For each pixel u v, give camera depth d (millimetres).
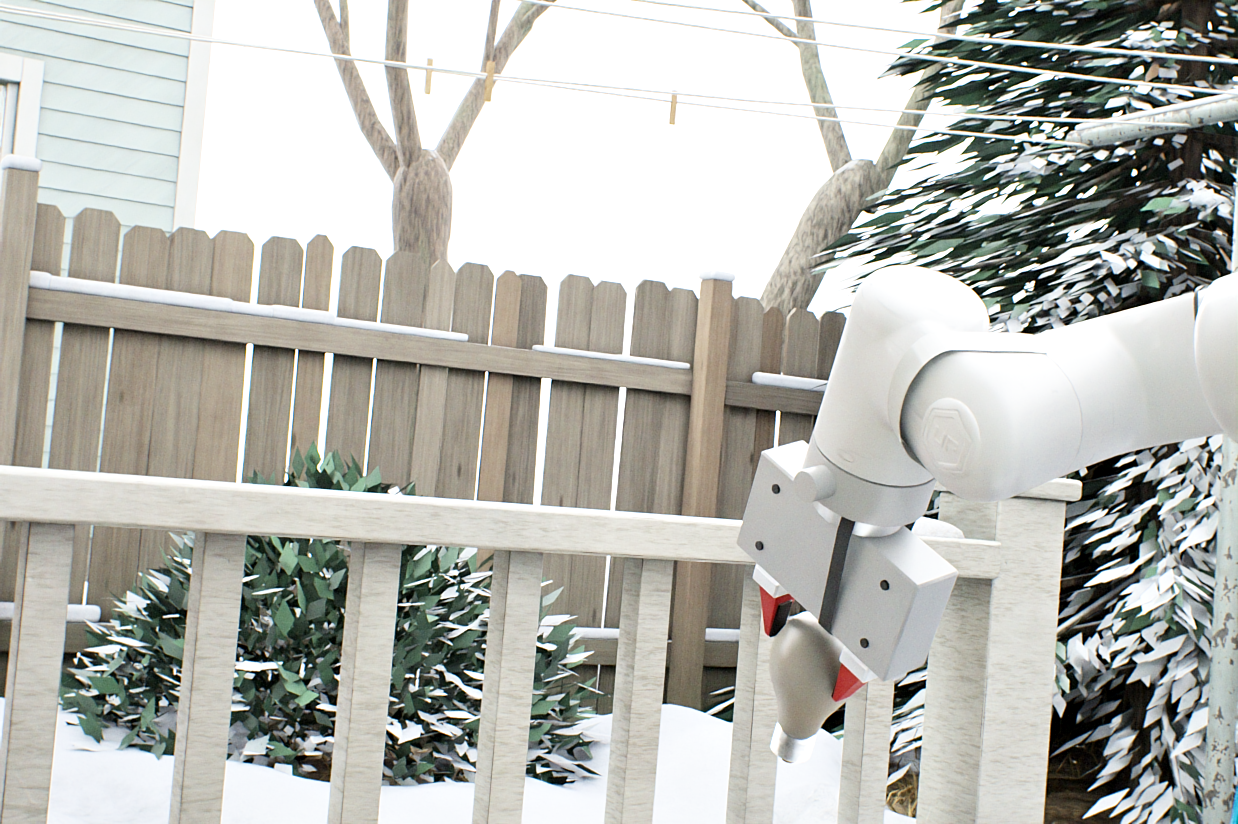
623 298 5867
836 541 945
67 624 4906
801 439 6242
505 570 1349
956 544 1524
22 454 4875
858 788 1521
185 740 1219
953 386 826
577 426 5787
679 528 1378
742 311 6131
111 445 5001
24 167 4755
